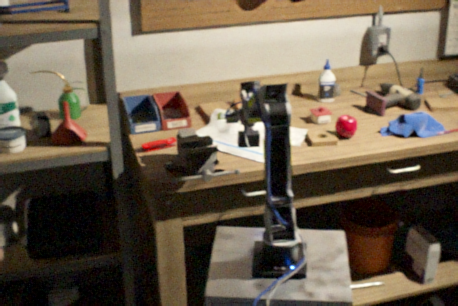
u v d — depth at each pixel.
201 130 2.399
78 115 2.382
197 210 2.172
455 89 2.743
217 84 2.607
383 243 2.684
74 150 2.154
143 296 2.865
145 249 2.767
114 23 2.410
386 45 2.710
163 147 2.271
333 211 3.066
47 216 2.495
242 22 2.525
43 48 2.372
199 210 2.174
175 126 2.409
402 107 2.598
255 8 2.516
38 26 1.974
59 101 2.350
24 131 2.147
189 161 2.082
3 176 2.531
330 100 2.644
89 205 2.558
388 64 2.795
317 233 1.885
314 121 2.456
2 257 2.323
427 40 2.827
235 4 2.492
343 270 1.727
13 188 2.563
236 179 2.124
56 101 2.469
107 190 2.680
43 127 2.215
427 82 2.844
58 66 2.416
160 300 2.294
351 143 2.307
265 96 1.815
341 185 2.299
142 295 2.879
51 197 2.575
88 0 2.260
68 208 2.539
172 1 2.412
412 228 2.710
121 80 2.509
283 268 1.701
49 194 2.619
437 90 2.767
